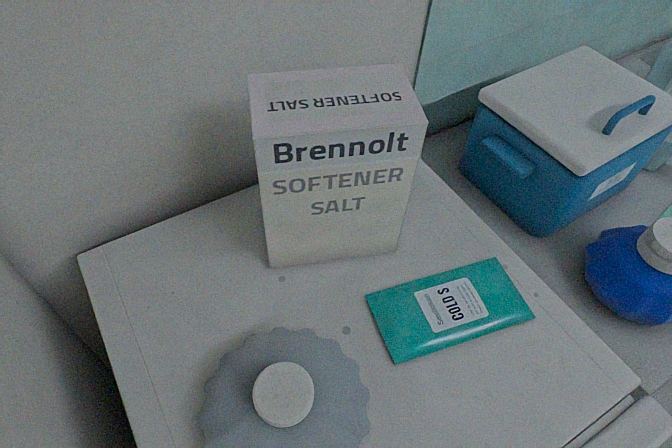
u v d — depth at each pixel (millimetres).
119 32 553
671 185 977
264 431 510
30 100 554
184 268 703
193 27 597
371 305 668
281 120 524
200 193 810
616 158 776
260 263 714
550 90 835
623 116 741
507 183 868
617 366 633
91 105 598
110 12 533
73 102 583
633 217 919
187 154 735
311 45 714
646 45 1336
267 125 518
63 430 608
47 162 620
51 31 515
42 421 555
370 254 729
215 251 724
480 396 601
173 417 571
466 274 700
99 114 612
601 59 904
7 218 647
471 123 1078
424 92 933
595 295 788
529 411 592
